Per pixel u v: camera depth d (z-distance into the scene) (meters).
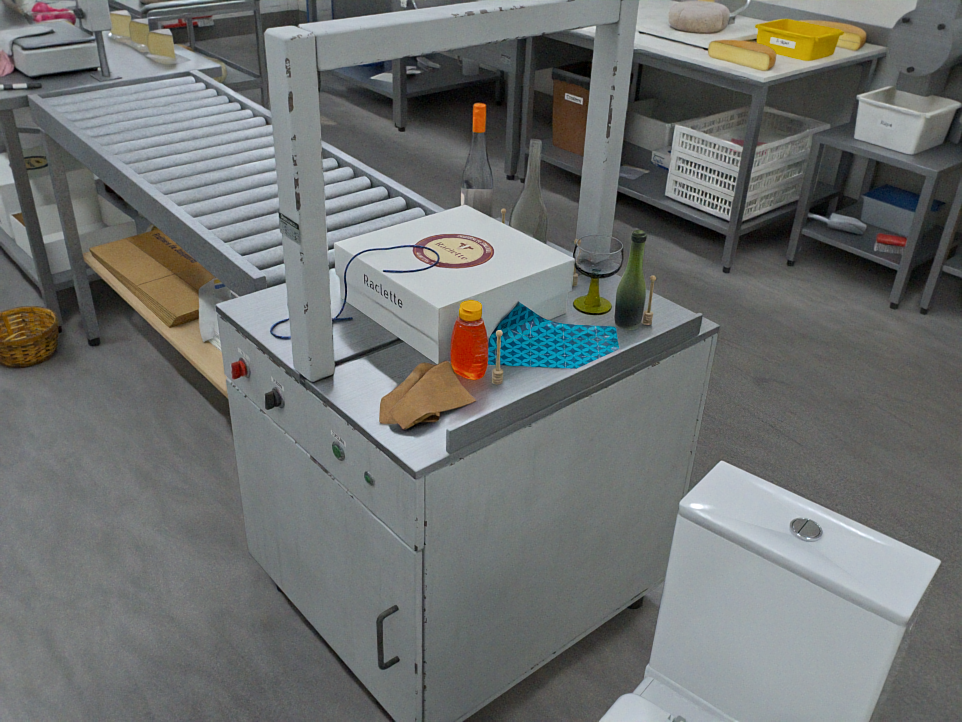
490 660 1.903
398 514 1.586
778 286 3.929
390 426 1.592
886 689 1.431
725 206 3.981
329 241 2.232
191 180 2.482
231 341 1.937
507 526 1.732
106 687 2.089
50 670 2.124
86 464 2.764
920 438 3.015
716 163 3.941
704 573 1.474
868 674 1.343
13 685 2.085
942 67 3.525
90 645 2.188
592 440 1.800
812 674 1.411
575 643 2.241
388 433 1.574
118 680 2.106
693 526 1.450
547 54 4.680
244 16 7.468
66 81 3.114
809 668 1.410
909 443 2.990
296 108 1.433
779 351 3.464
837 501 2.729
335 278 2.063
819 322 3.668
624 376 1.777
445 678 1.818
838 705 1.402
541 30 1.694
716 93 4.832
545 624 1.992
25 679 2.100
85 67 3.196
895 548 1.381
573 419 1.725
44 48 3.105
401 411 1.591
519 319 1.861
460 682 1.862
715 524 1.419
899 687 2.160
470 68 5.894
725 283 3.938
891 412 3.139
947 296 3.900
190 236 2.232
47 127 2.884
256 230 2.277
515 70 4.587
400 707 1.858
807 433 3.019
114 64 3.318
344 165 2.641
